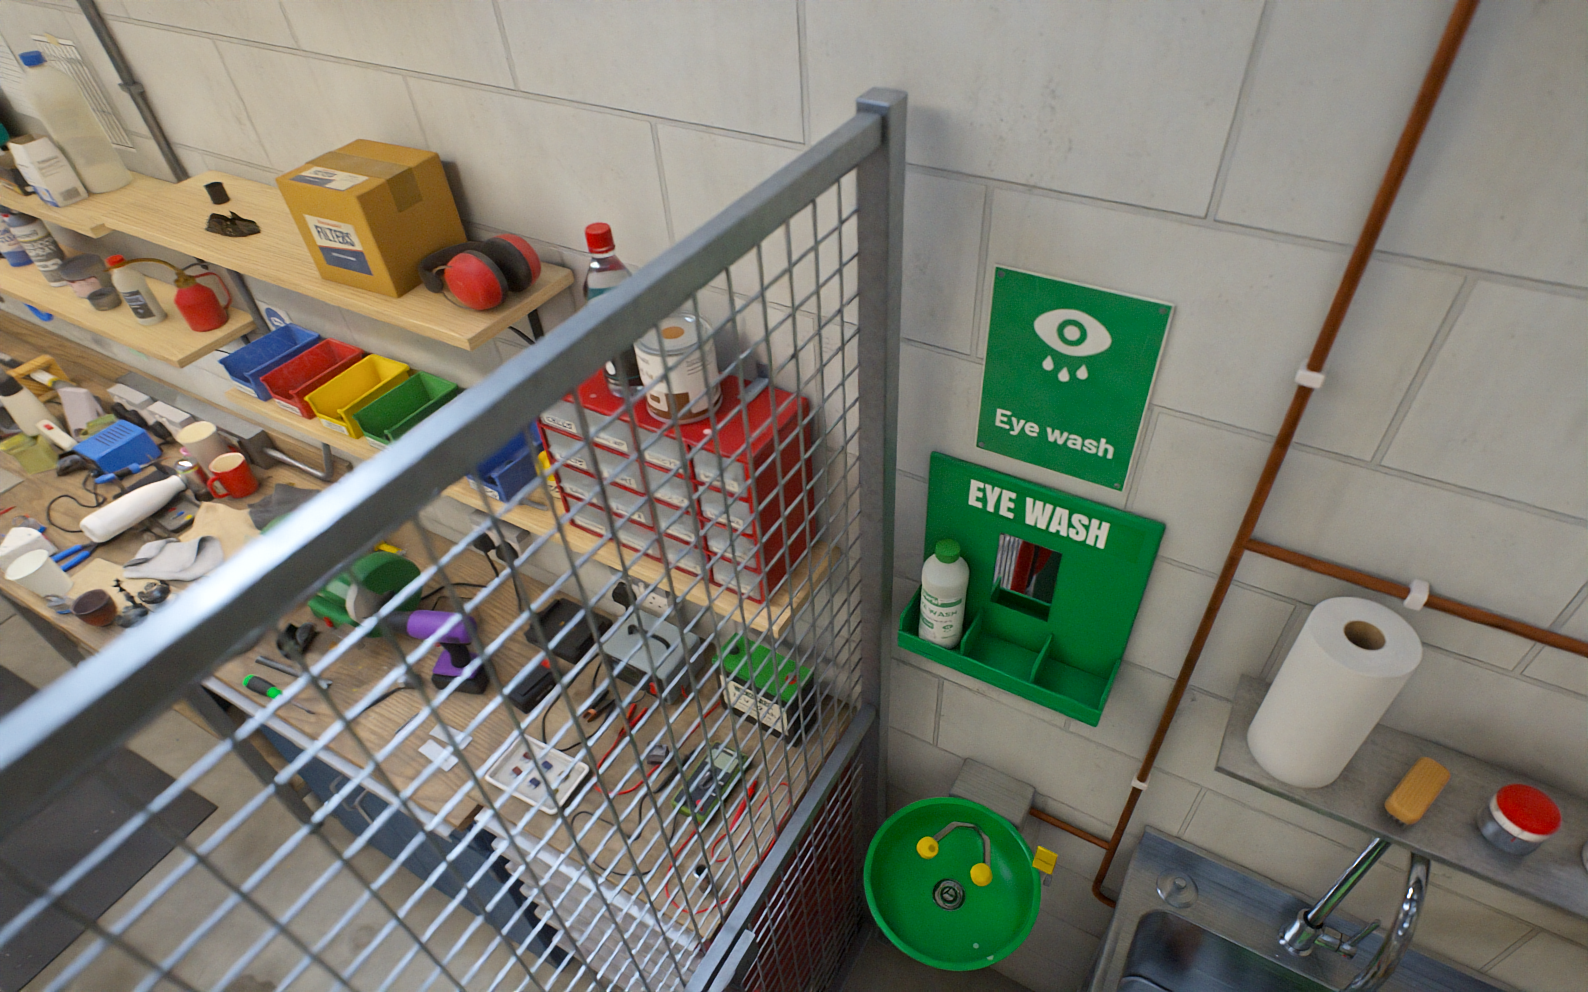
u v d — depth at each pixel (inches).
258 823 103.76
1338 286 33.14
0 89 76.39
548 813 63.68
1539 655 38.45
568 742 68.52
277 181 49.69
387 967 91.63
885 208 36.98
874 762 67.81
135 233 60.82
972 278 40.67
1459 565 37.67
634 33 41.39
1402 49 27.86
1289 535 40.87
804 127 40.07
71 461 94.70
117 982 91.44
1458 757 43.53
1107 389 40.64
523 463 61.81
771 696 64.22
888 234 37.75
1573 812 41.31
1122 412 41.01
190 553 85.42
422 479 20.39
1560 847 40.15
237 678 77.48
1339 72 29.03
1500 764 43.05
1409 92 28.45
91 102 69.96
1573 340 30.50
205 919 95.83
